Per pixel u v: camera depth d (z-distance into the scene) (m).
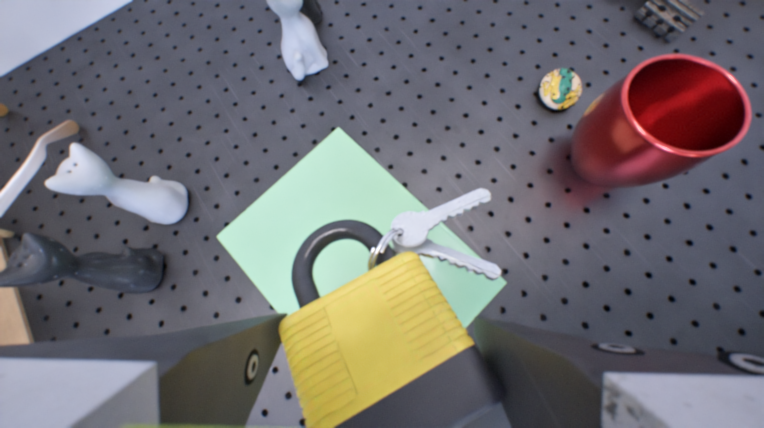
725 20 0.331
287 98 0.351
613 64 0.328
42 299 0.312
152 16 0.402
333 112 0.341
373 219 0.295
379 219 0.294
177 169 0.339
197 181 0.333
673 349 0.255
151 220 0.316
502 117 0.323
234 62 0.371
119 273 0.266
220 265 0.306
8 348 0.053
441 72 0.343
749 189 0.283
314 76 0.356
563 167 0.303
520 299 0.274
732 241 0.273
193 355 0.053
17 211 0.341
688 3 0.323
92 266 0.249
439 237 0.285
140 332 0.295
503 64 0.344
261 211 0.306
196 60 0.377
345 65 0.356
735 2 0.336
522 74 0.334
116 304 0.304
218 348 0.062
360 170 0.309
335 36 0.369
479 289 0.270
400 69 0.349
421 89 0.340
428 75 0.344
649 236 0.281
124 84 0.376
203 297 0.299
